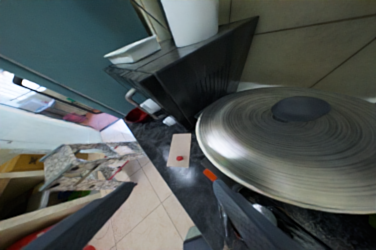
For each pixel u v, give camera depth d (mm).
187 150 294
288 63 223
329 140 80
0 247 653
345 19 141
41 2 242
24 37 257
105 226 876
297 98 83
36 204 779
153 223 794
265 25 194
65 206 820
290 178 77
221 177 146
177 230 727
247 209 66
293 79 243
